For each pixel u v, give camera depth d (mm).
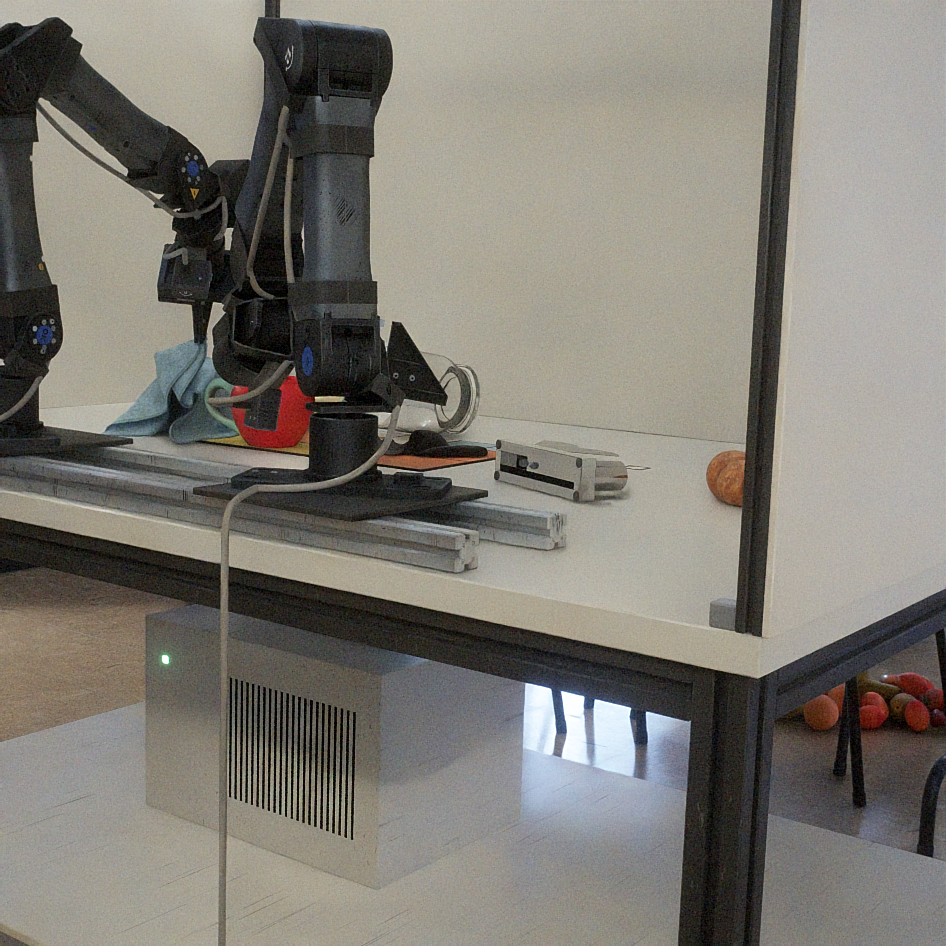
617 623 1013
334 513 1162
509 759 1917
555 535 1221
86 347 2255
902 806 2692
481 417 2278
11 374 1527
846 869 1823
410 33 2319
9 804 1947
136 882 1718
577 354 2186
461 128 2276
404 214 2362
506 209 2239
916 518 1149
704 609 1022
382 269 2401
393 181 2369
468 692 1823
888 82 1002
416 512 1302
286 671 1773
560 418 2216
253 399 1420
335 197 1242
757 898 1017
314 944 1577
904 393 1096
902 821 2617
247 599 1251
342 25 1243
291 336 1400
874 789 2777
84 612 3952
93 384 2274
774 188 917
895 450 1094
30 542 1447
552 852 1847
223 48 2414
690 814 1004
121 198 2278
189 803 1906
